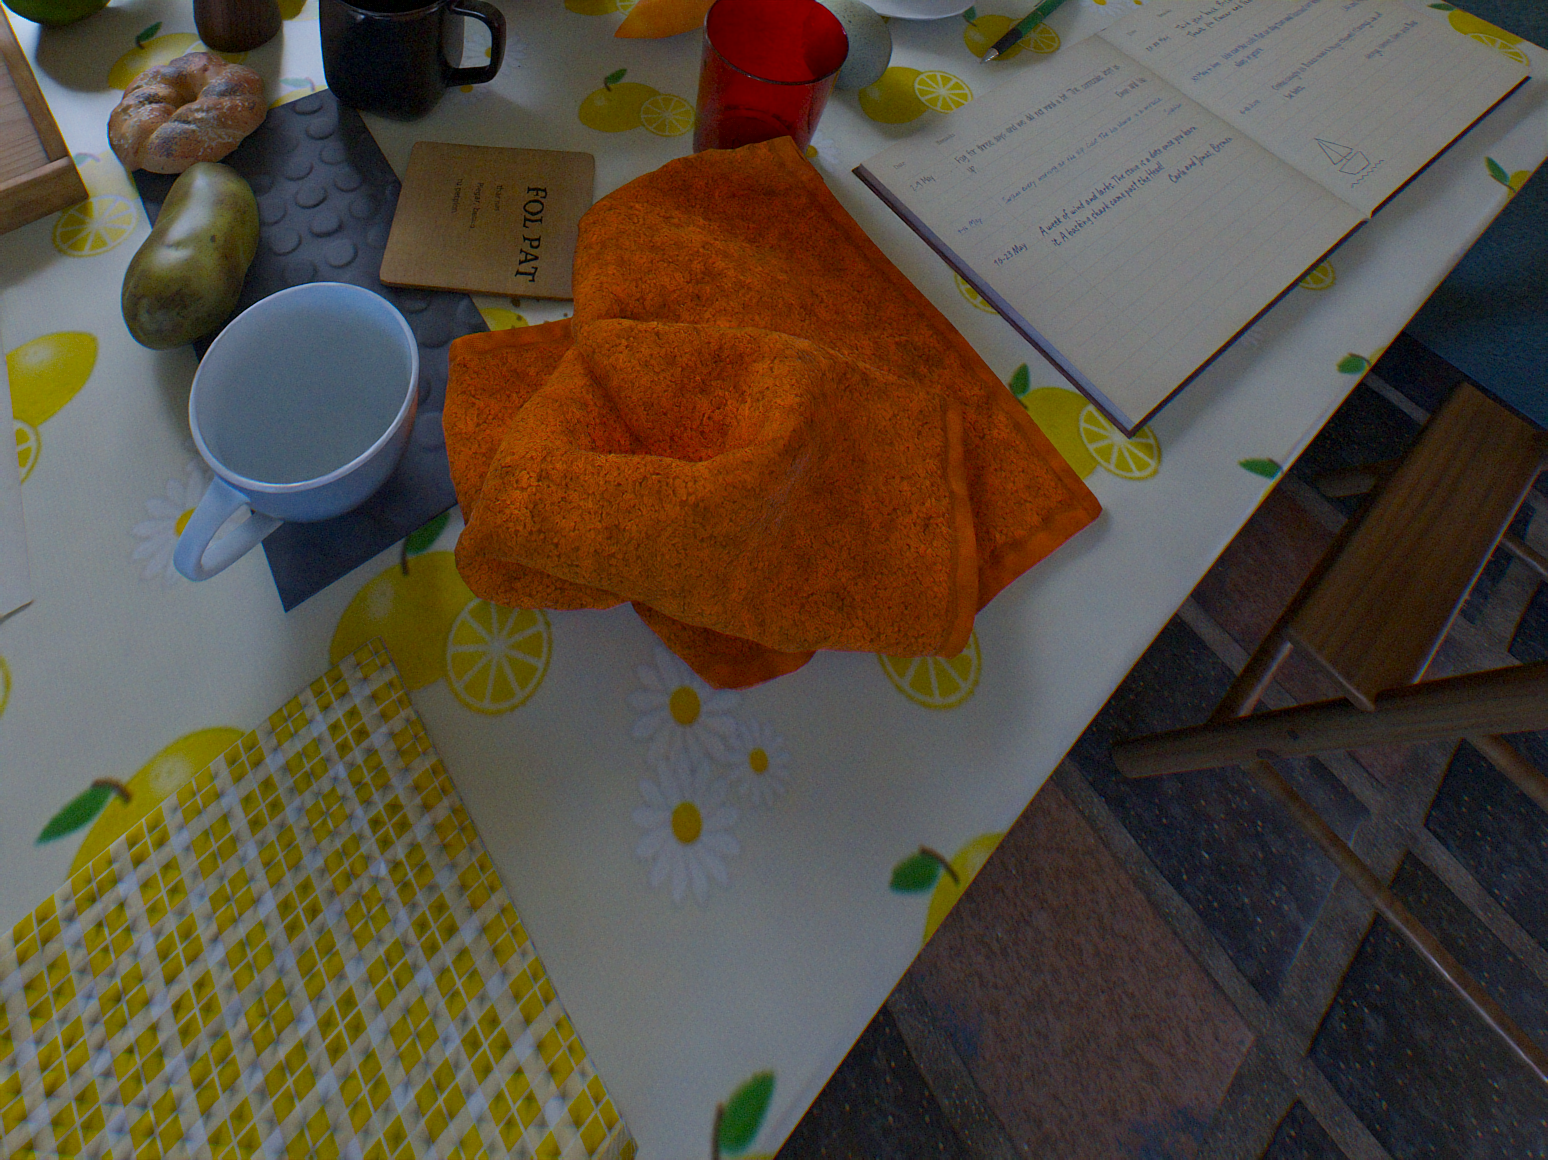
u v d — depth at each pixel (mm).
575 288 474
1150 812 953
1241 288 526
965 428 456
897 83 648
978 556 410
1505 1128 822
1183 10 723
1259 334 516
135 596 379
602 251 486
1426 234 581
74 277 484
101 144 551
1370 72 682
